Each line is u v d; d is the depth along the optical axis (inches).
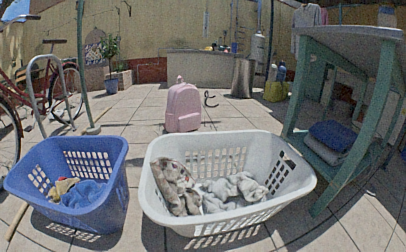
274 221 18.32
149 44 112.03
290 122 25.88
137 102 71.43
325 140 19.06
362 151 10.27
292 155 19.11
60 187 16.22
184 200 21.35
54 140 18.46
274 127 51.08
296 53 53.06
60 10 68.15
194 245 15.43
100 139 20.47
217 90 103.05
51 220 12.24
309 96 114.29
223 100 79.72
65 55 93.84
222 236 16.80
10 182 7.17
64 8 69.02
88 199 17.81
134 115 55.57
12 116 15.12
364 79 26.12
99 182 22.95
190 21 108.23
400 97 13.20
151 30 106.23
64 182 17.77
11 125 37.09
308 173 15.22
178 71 99.49
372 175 21.67
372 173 22.28
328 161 17.90
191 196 23.35
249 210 10.95
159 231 17.02
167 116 40.82
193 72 101.66
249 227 17.91
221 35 118.39
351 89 75.60
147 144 37.76
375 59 11.01
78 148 20.07
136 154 33.40
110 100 75.49
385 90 6.58
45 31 71.85
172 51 91.50
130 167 29.00
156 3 94.49
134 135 41.53
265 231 16.88
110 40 72.02
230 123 52.55
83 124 45.92
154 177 16.62
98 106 65.47
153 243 15.07
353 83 59.43
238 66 78.90
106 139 20.68
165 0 94.55
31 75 70.08
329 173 16.25
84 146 20.22
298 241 14.00
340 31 10.46
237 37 118.60
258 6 98.37
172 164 21.59
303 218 17.62
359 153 10.73
